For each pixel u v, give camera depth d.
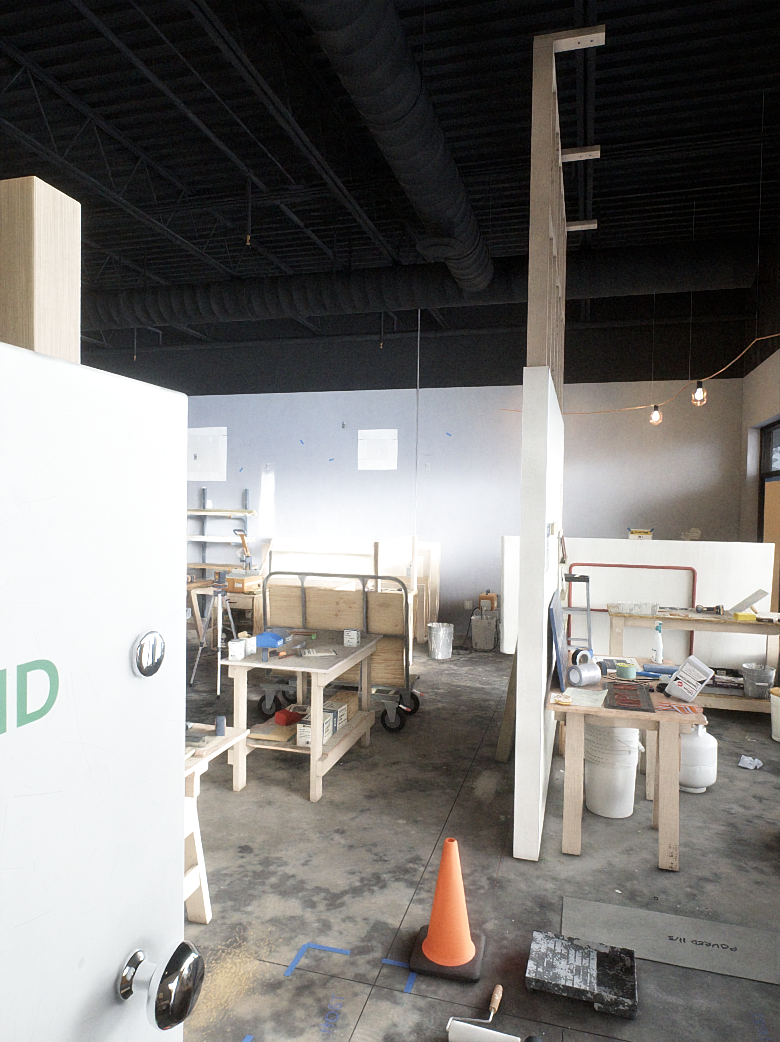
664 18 3.875
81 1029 0.280
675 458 8.276
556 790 4.151
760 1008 2.365
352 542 9.317
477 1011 2.330
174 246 7.404
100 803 0.288
